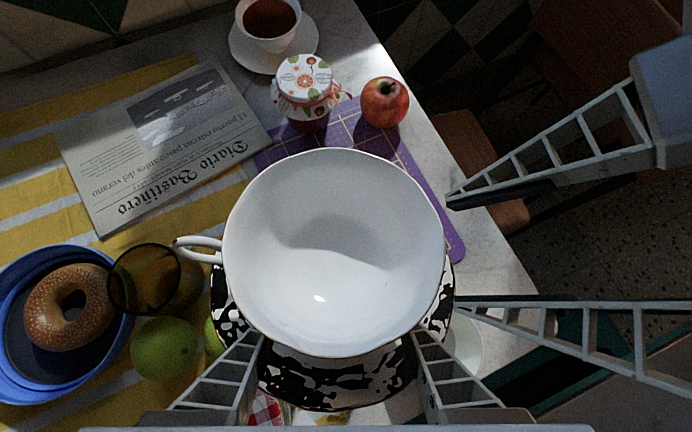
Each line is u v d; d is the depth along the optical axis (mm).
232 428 64
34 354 377
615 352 882
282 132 477
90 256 404
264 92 501
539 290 1147
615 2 494
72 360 375
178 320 355
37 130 472
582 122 83
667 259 1191
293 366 147
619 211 1245
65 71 506
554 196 1258
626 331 1110
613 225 1227
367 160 138
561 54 606
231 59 519
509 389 812
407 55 1049
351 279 154
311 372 147
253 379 106
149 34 625
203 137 465
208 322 343
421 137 483
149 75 506
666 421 518
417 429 64
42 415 362
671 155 73
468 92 1400
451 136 816
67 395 368
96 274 378
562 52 603
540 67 890
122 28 594
